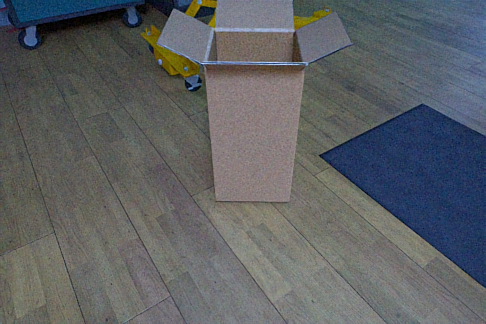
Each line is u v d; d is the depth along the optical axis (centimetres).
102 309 77.8
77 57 170.0
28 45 172.9
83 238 91.8
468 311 78.3
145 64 165.2
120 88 148.7
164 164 113.5
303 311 77.9
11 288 81.3
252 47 92.7
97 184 106.5
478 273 84.8
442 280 83.9
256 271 85.2
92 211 98.6
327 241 91.9
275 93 77.8
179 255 88.3
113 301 79.2
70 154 116.7
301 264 86.7
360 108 139.0
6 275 83.8
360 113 136.4
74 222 95.7
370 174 110.2
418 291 81.7
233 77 75.3
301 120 132.5
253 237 92.6
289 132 84.7
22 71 159.0
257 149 88.2
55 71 159.3
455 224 95.8
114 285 82.1
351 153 117.7
